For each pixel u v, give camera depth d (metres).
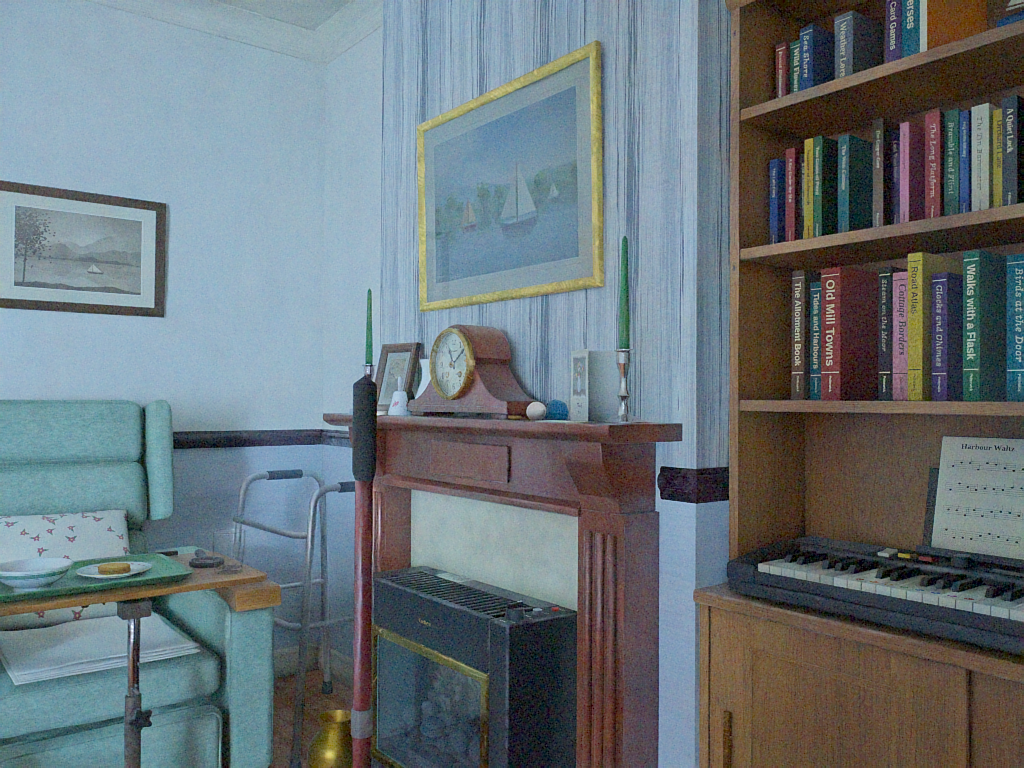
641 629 1.621
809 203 1.529
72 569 2.026
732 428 1.565
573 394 1.744
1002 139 1.274
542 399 1.944
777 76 1.622
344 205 3.365
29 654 1.995
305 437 3.433
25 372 2.834
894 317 1.387
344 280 3.356
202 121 3.202
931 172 1.362
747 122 1.578
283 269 3.398
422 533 2.313
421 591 1.995
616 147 1.765
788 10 1.640
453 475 2.045
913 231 1.306
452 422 1.878
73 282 2.912
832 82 1.418
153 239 3.070
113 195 3.007
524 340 2.000
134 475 2.633
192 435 3.158
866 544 1.527
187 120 3.168
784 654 1.379
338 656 3.324
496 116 2.069
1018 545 1.333
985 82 1.371
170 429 2.696
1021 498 1.346
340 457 3.364
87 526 2.422
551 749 1.757
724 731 1.458
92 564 2.060
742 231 1.567
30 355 2.844
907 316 1.370
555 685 1.765
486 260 2.110
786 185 1.574
